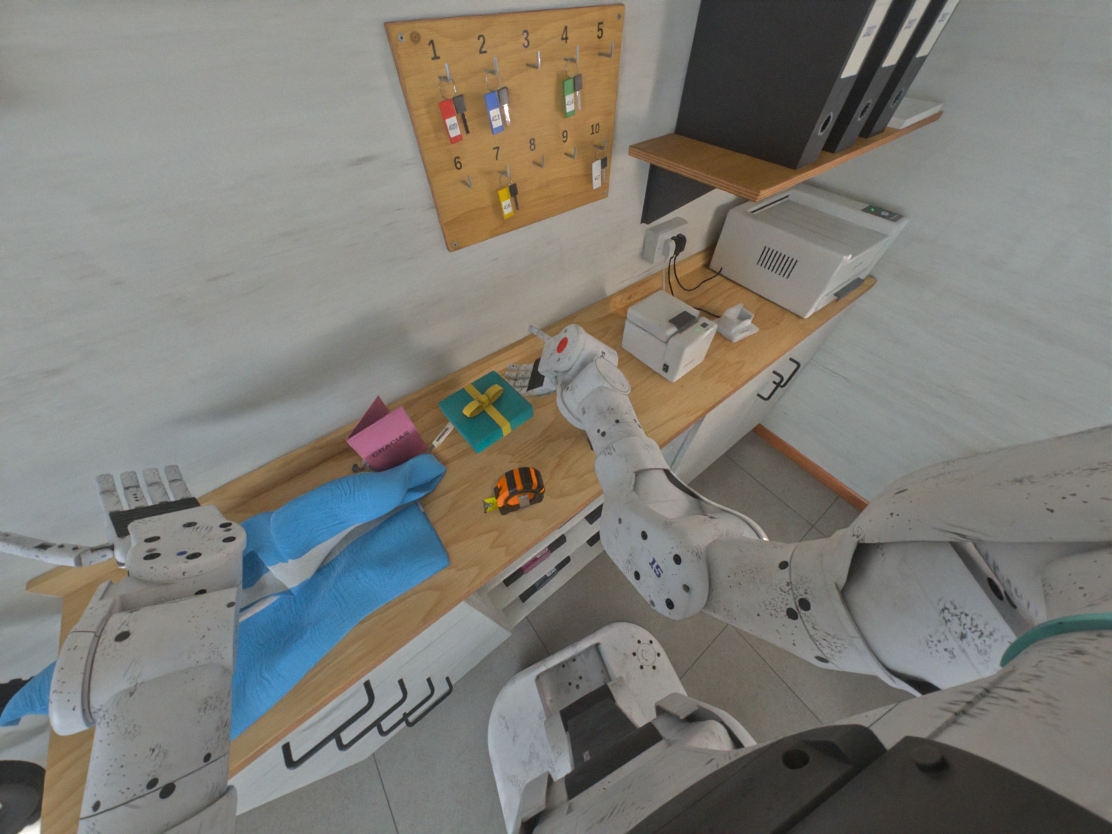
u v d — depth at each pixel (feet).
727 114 2.155
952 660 0.579
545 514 2.132
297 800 3.426
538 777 1.270
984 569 0.569
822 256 2.865
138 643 0.889
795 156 1.993
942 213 3.094
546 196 2.146
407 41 1.353
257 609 1.715
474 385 2.346
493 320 2.580
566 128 1.953
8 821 1.940
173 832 0.783
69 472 1.601
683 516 1.200
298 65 1.256
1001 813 0.197
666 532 1.050
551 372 2.005
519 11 1.541
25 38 0.940
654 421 2.553
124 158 1.156
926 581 0.584
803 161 2.023
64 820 1.385
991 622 0.532
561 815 0.928
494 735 2.786
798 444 5.479
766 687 3.922
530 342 2.893
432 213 1.851
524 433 2.499
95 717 0.847
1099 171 2.423
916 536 0.562
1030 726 0.247
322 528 1.871
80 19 0.969
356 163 1.529
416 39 1.365
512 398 2.273
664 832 0.305
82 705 0.817
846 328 4.144
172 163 1.223
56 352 1.339
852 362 4.276
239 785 1.743
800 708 3.809
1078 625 0.309
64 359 1.364
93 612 0.921
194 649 0.938
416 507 2.120
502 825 3.314
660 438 2.462
